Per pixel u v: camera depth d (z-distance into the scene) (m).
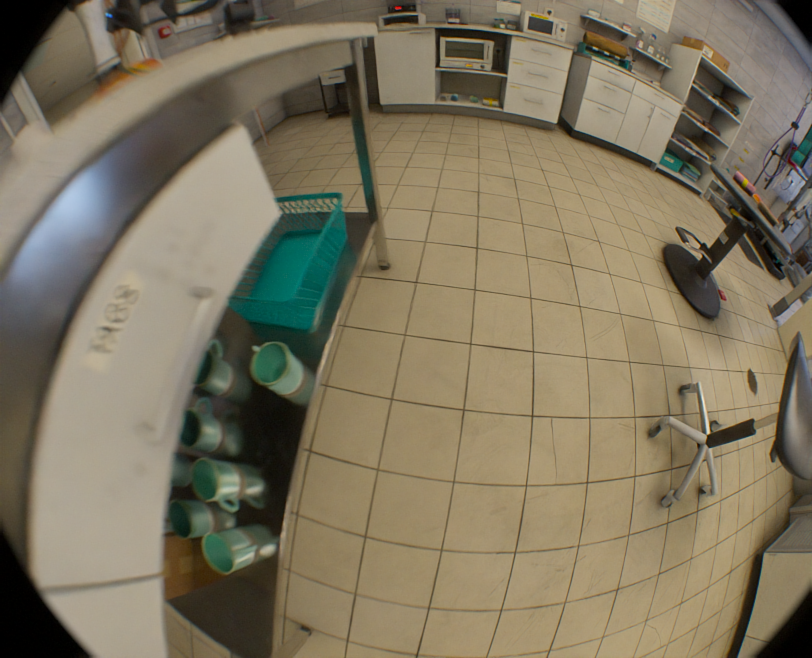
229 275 0.222
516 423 0.699
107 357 0.087
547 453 0.647
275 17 1.171
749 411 0.556
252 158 0.210
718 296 0.885
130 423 0.102
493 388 0.755
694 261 1.001
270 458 0.439
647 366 0.753
